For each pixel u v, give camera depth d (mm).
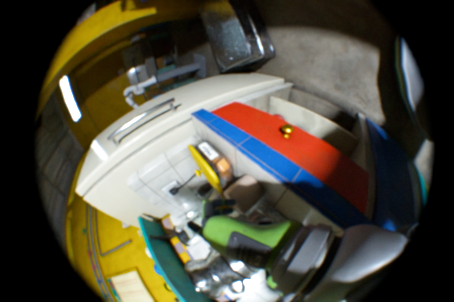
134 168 379
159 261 290
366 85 320
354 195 141
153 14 458
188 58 1848
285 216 246
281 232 68
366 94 350
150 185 393
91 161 265
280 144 274
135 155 364
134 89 1187
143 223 427
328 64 479
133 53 1752
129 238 465
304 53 565
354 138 338
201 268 177
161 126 399
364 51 196
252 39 587
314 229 52
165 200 493
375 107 322
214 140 363
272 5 410
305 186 184
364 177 159
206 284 136
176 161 440
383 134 263
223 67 856
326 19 248
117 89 1991
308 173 203
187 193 588
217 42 717
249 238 75
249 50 588
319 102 648
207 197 758
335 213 131
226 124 350
